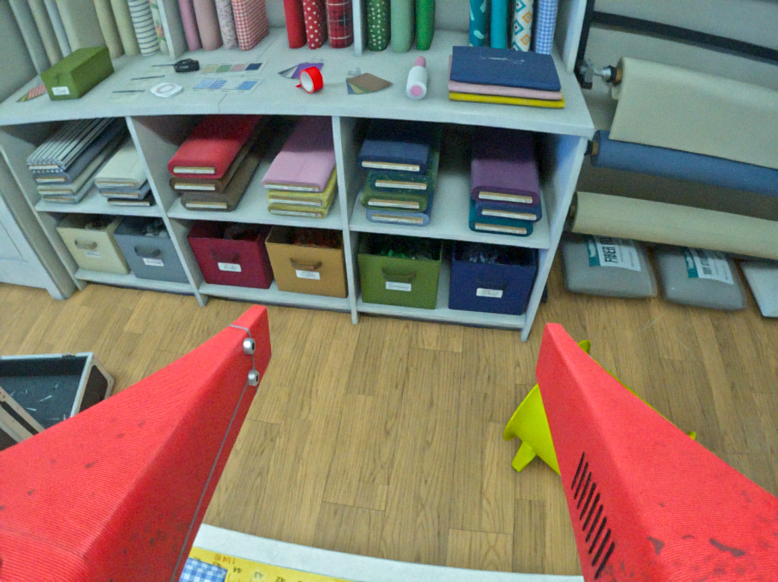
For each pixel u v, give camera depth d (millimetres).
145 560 59
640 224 1677
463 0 1487
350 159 1429
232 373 95
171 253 1762
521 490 1424
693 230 1650
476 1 1276
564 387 95
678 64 1524
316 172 1469
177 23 1441
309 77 1249
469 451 1518
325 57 1413
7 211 1586
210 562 501
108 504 55
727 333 1790
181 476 72
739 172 1463
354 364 1748
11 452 60
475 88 1157
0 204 1562
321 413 1619
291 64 1386
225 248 1715
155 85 1347
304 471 1482
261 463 1498
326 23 1481
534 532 1333
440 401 1642
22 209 1638
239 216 1549
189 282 1878
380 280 1702
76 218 1893
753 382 1627
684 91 1324
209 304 1946
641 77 1331
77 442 64
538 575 488
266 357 118
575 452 84
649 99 1373
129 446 65
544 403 108
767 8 1287
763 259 2058
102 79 1412
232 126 1545
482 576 491
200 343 1816
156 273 1868
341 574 496
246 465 1493
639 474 63
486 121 1162
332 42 1445
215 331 1854
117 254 1839
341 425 1588
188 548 74
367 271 1677
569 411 90
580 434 83
